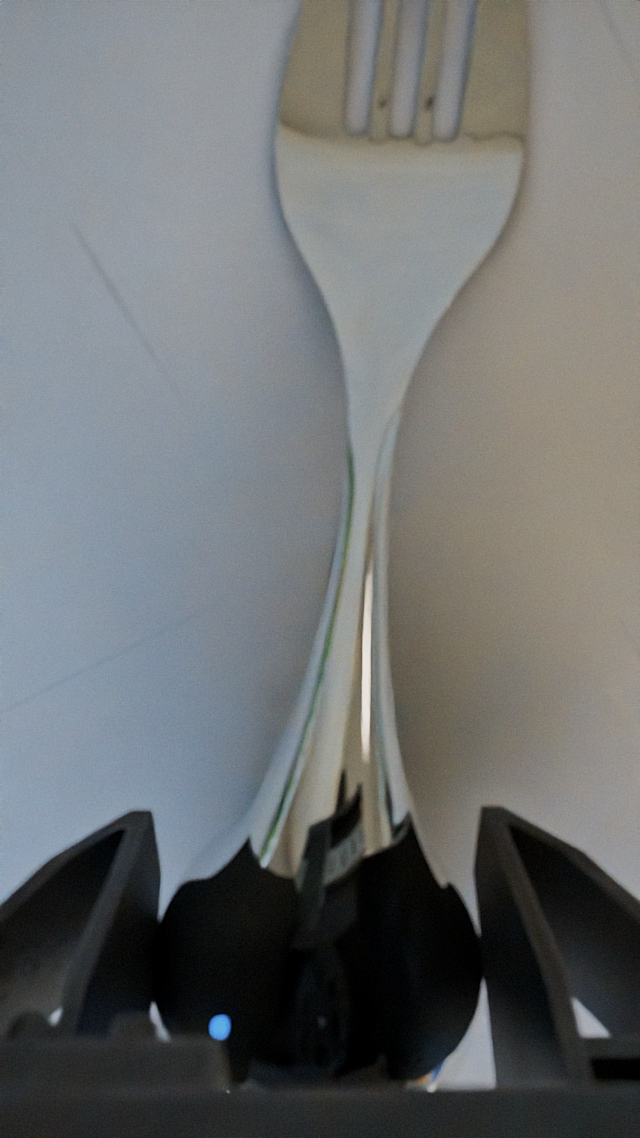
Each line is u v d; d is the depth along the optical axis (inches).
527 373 5.25
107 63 4.88
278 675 5.92
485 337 5.20
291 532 5.62
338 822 4.49
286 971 4.51
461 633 5.76
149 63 4.86
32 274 5.24
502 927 4.64
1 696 6.09
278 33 4.79
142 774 6.21
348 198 4.90
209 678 5.96
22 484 5.63
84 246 5.17
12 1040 2.83
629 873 6.23
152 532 5.67
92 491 5.62
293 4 4.74
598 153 4.87
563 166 4.90
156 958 5.18
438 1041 4.75
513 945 4.38
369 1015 4.53
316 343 5.27
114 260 5.19
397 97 4.85
